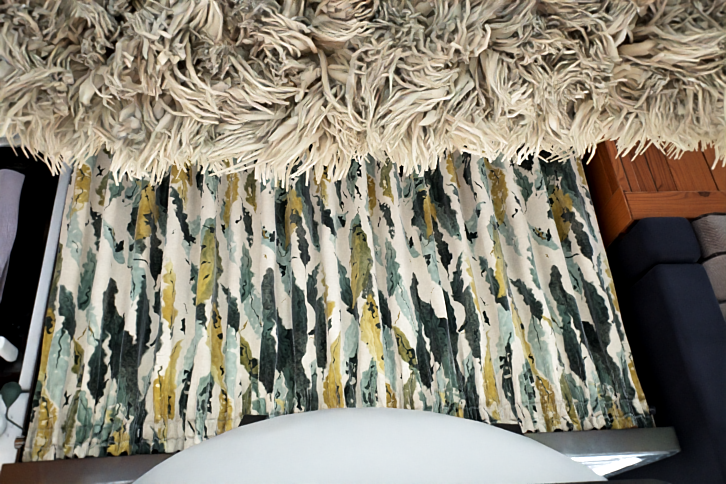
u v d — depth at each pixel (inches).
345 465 2.28
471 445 2.52
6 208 46.80
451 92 13.76
